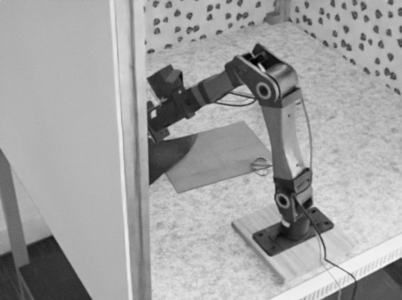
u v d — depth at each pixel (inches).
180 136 72.84
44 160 54.24
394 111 77.85
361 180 67.83
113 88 34.92
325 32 88.89
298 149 56.60
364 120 76.23
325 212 63.93
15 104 57.16
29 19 44.86
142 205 40.77
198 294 55.61
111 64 34.07
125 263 43.22
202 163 69.01
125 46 33.57
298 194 56.27
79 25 36.46
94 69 36.59
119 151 37.31
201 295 55.54
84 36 36.31
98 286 51.69
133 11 32.71
